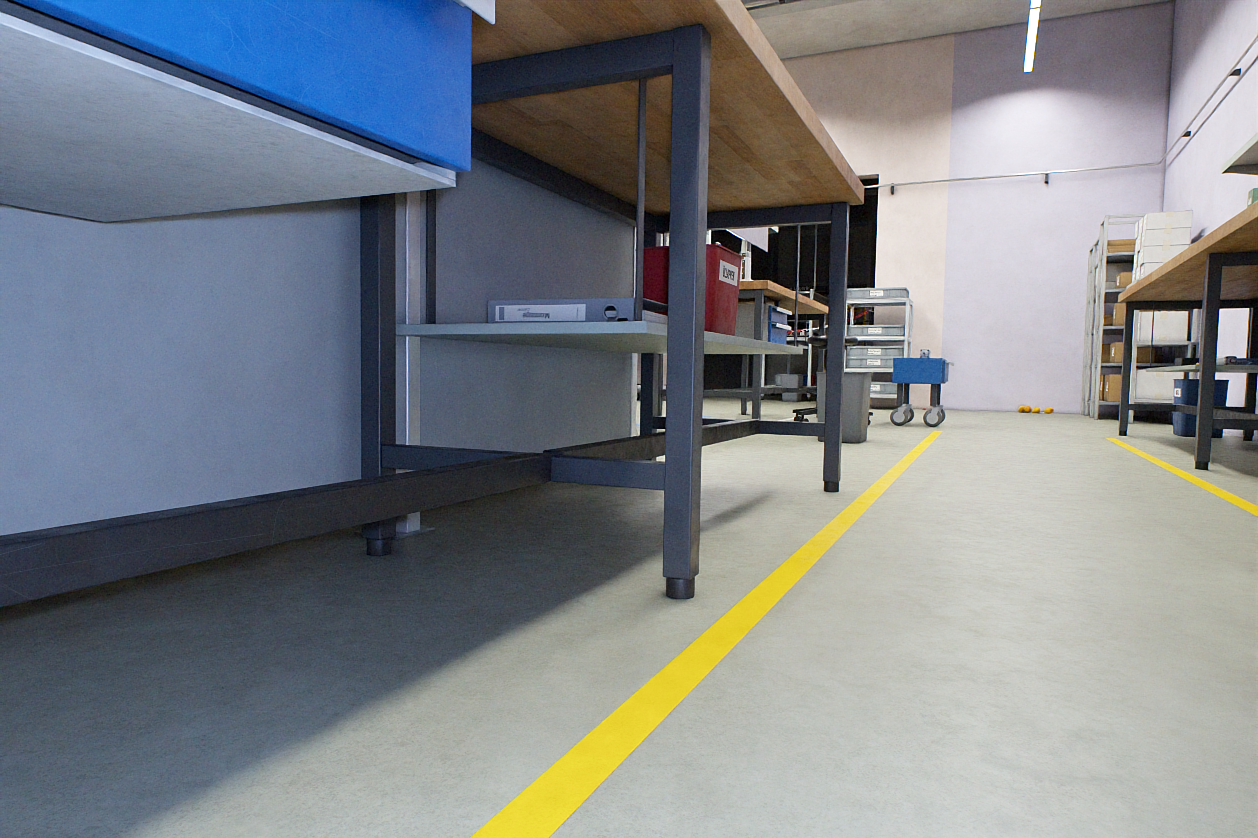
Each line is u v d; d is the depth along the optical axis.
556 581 1.275
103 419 1.048
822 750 0.713
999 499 2.230
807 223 2.325
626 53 1.180
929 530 1.756
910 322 8.687
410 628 1.031
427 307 1.481
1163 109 7.730
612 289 2.420
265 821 0.586
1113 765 0.694
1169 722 0.784
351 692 0.823
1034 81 8.175
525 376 1.990
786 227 13.528
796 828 0.589
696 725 0.759
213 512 0.716
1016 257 8.324
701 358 1.183
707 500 2.125
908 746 0.723
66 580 0.603
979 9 7.906
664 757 0.695
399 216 1.548
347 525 0.867
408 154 0.699
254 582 1.239
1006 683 0.877
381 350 1.402
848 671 0.905
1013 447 3.967
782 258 13.843
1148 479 2.748
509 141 1.721
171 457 1.137
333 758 0.683
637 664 0.916
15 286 0.947
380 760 0.681
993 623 1.093
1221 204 5.724
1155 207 7.797
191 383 1.161
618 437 2.503
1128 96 7.844
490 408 1.857
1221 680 0.897
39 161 0.665
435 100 0.671
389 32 0.618
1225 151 5.683
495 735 0.731
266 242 1.269
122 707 0.778
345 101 0.579
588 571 1.342
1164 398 6.341
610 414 2.444
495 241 1.847
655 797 0.629
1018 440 4.436
